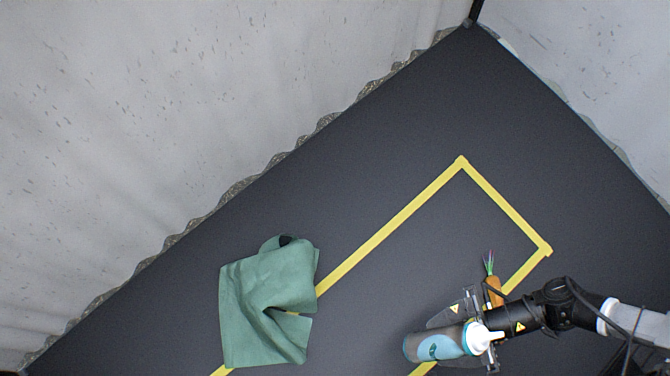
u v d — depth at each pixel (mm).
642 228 974
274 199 1013
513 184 1017
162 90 629
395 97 1095
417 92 1100
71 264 747
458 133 1061
